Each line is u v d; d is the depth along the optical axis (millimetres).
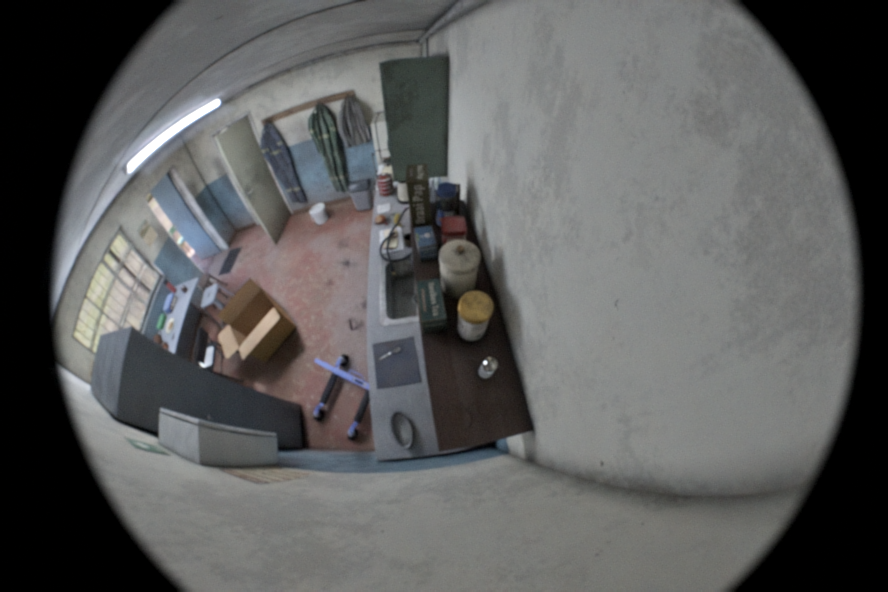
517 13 203
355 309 2424
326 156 2685
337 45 966
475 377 570
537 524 178
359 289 2565
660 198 141
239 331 1876
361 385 1882
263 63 569
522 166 393
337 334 2254
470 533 191
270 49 382
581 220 266
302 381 1945
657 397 161
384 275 1573
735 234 77
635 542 73
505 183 492
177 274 1690
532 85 273
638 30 68
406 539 184
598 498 185
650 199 153
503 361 595
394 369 1232
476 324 533
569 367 338
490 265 723
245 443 513
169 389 471
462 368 582
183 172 1516
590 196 238
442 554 145
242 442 500
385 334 1344
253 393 1198
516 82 314
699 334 118
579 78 176
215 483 201
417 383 1198
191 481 143
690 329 128
